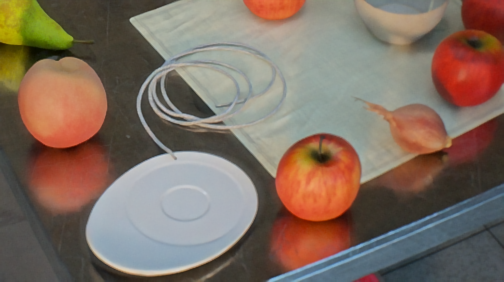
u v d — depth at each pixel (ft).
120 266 3.154
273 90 3.782
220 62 3.888
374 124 3.630
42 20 3.950
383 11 3.808
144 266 3.161
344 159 3.231
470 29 3.850
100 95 3.540
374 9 3.827
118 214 3.348
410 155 3.510
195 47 3.958
